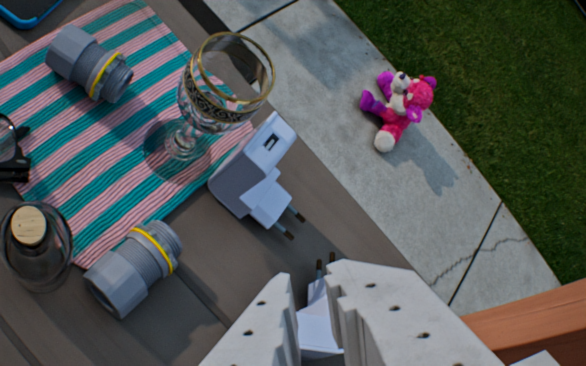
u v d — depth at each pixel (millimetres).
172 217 324
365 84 1944
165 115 345
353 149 1779
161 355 285
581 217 2458
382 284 95
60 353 254
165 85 354
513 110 2469
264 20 1806
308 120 1725
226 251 334
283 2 1895
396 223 1750
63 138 300
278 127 314
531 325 559
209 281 320
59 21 331
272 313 92
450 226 1887
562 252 2228
